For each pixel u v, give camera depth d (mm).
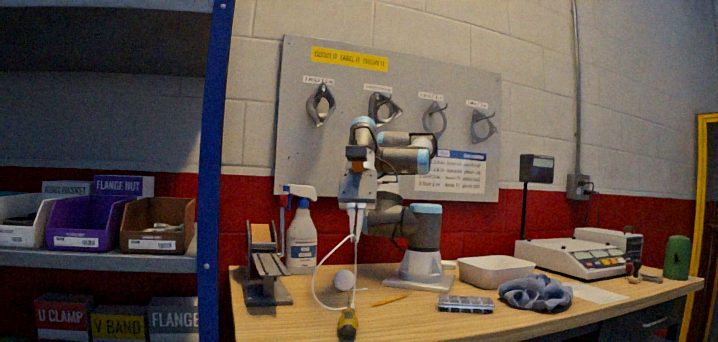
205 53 834
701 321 2224
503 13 1415
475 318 756
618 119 1687
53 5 517
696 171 2034
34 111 909
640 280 1013
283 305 796
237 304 779
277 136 1134
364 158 775
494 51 1404
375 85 1226
